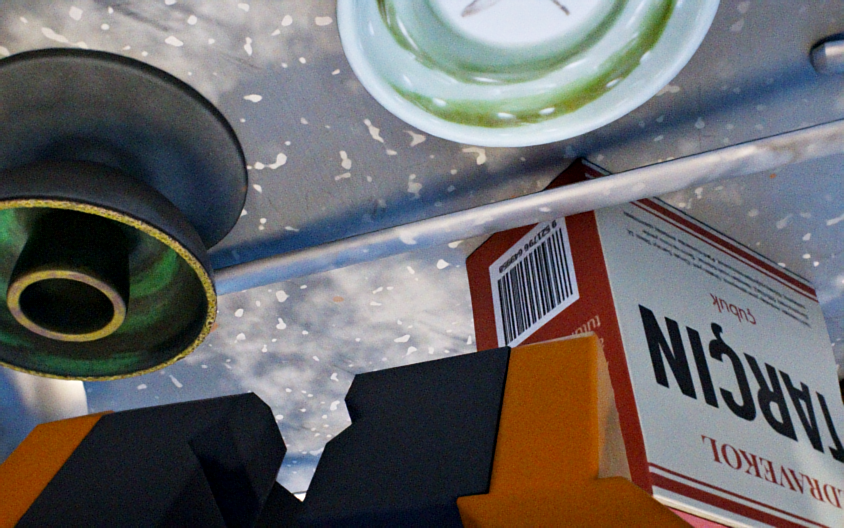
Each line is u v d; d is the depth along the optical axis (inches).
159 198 11.05
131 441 2.41
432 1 10.69
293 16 11.19
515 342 12.78
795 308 14.53
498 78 11.47
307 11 11.15
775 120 12.80
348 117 12.33
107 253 11.29
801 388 13.28
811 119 12.83
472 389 2.23
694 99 12.46
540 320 12.51
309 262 13.25
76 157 12.04
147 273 12.63
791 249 14.73
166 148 12.23
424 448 2.05
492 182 13.32
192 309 12.17
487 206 12.37
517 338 12.77
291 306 15.00
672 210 13.79
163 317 12.57
